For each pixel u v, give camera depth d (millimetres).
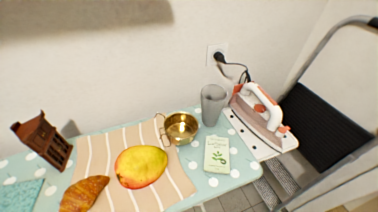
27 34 406
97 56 496
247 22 600
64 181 505
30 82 480
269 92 967
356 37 616
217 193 490
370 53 593
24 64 445
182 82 683
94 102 599
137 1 438
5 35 394
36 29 405
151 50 544
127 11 446
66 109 578
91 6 412
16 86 474
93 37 459
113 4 425
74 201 423
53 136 498
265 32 660
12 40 404
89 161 547
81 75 517
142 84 621
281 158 1128
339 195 808
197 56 623
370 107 630
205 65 666
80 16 417
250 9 569
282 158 1119
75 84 530
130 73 573
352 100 674
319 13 693
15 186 491
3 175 516
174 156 566
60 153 522
